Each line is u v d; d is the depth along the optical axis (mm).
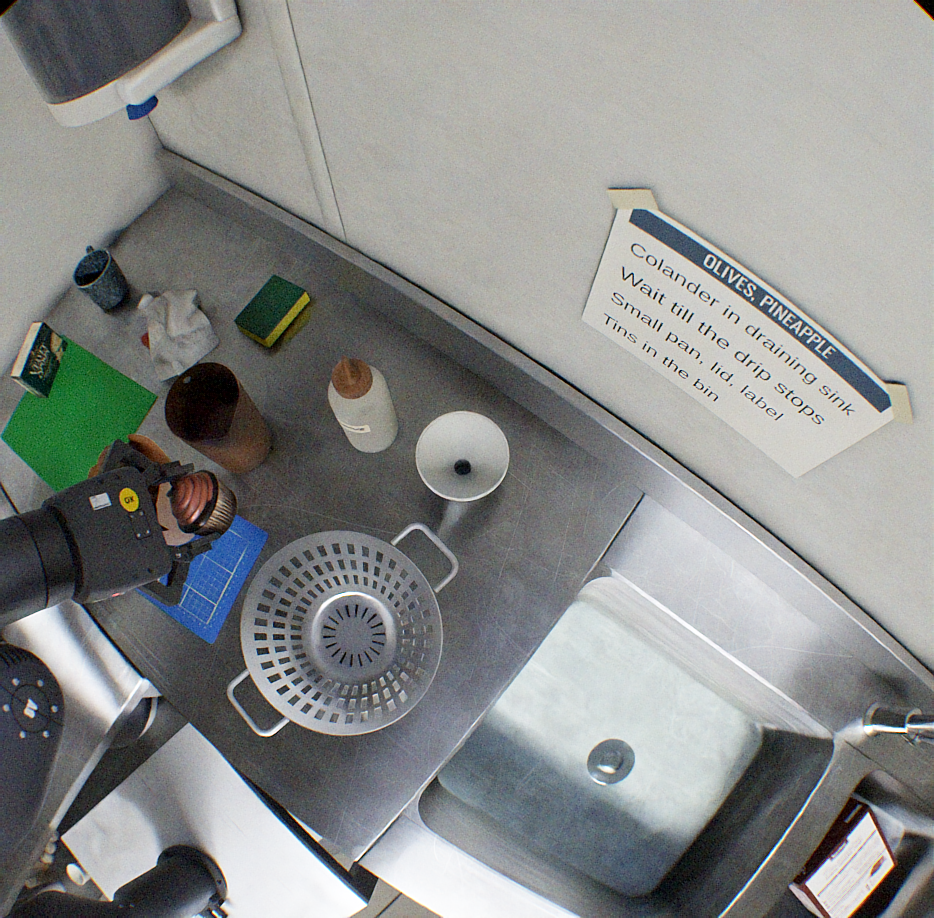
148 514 453
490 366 783
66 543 355
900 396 353
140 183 908
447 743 694
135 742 1270
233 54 519
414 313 796
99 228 891
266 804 715
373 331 861
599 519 778
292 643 684
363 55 428
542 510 782
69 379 847
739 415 535
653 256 442
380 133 527
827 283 338
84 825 677
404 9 352
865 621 630
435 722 702
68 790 648
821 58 203
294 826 728
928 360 311
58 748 273
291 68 493
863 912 731
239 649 727
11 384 852
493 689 715
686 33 249
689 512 739
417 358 847
